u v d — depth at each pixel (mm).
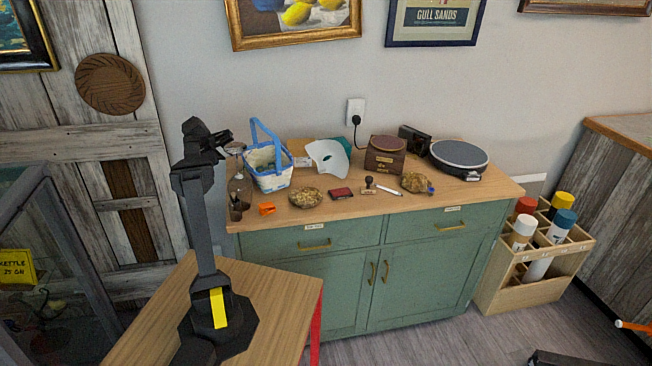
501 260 1632
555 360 1453
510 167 1851
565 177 1925
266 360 851
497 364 1586
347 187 1243
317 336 1198
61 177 1298
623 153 1598
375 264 1351
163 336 895
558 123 1751
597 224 1760
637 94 1759
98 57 1079
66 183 1316
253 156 1286
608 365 1434
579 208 1854
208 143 1111
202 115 1335
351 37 1259
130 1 1043
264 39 1211
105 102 1169
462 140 1611
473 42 1385
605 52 1570
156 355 852
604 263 1745
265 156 1308
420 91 1480
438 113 1562
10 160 1197
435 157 1376
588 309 1845
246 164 1177
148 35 1143
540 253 1584
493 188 1283
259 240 1152
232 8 1134
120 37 1087
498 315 1808
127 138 1247
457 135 1654
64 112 1176
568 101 1685
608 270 1726
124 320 1731
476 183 1309
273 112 1391
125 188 1397
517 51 1472
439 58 1414
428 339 1688
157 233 1552
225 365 837
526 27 1418
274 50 1259
